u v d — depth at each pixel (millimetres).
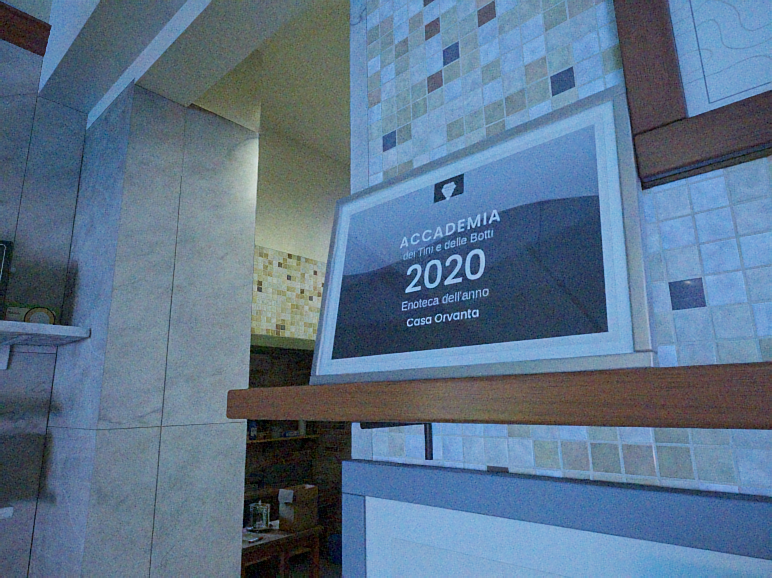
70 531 1133
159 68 1266
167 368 1265
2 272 1158
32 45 1487
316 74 1804
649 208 395
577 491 375
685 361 362
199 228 1399
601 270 373
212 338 1373
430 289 484
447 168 523
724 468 336
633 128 389
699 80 372
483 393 329
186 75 1295
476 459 464
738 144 339
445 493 453
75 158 1545
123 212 1247
